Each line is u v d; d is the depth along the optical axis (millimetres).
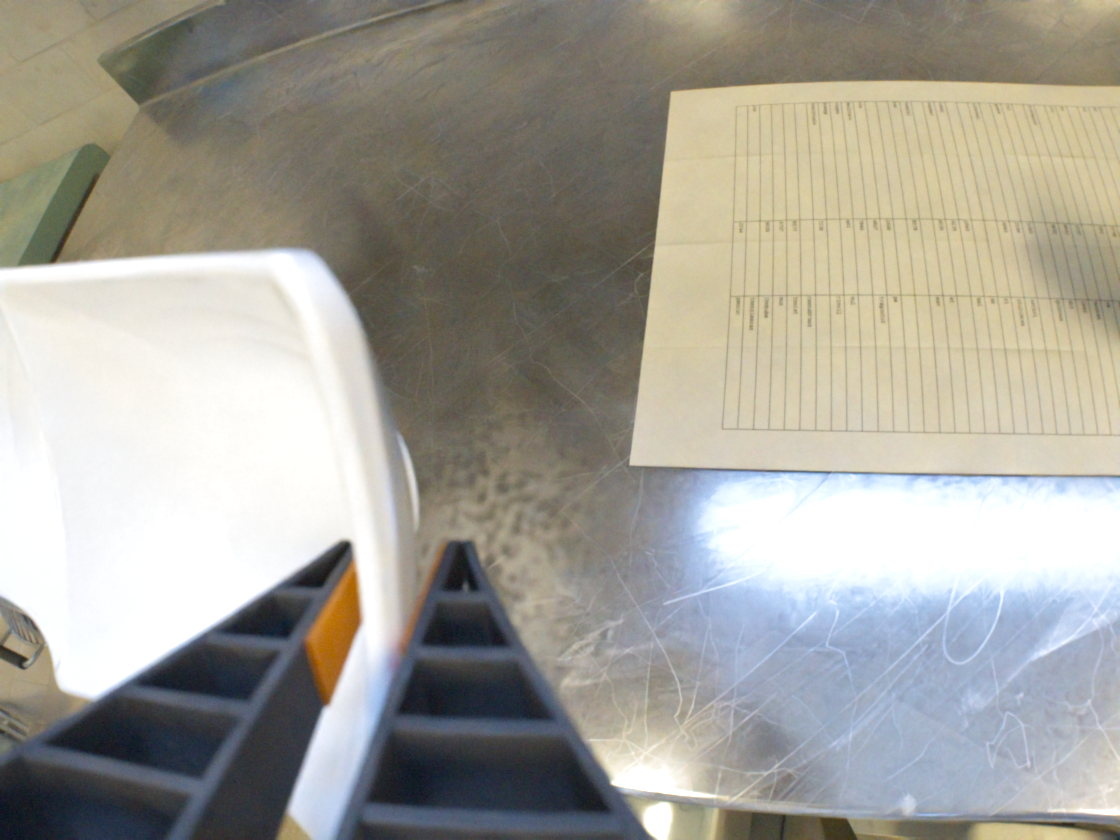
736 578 356
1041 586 304
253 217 607
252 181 634
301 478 126
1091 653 282
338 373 73
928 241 393
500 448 428
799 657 331
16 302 106
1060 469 320
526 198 505
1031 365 345
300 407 122
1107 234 357
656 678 348
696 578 362
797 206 431
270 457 129
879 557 337
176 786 57
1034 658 291
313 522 127
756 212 438
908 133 428
